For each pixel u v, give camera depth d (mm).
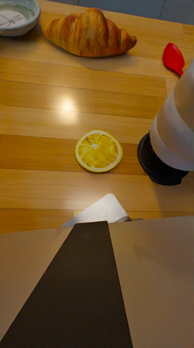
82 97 192
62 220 140
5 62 196
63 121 176
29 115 174
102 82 205
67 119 178
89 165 157
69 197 148
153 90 211
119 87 205
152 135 131
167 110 106
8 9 219
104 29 188
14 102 177
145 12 885
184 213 156
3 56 199
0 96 178
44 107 180
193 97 82
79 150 162
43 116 176
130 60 227
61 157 161
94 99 193
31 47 211
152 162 168
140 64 226
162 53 241
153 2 844
